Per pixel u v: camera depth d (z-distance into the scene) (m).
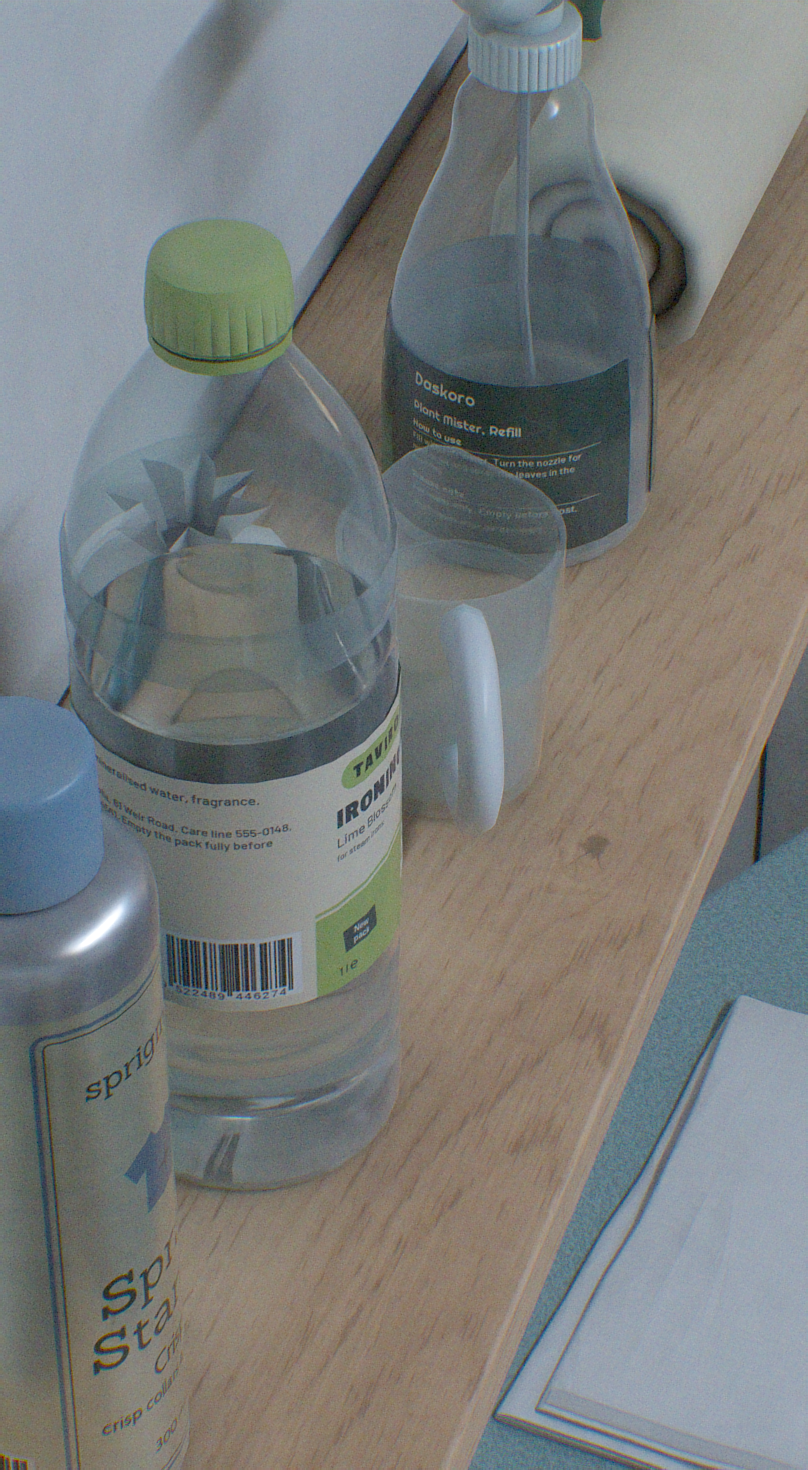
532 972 1.130
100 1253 0.920
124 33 1.160
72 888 0.865
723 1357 1.714
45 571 1.189
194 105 1.231
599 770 1.194
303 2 1.312
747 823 2.469
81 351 1.180
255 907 1.001
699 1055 1.866
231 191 1.281
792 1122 1.815
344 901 1.012
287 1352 1.026
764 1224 1.769
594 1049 1.107
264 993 1.019
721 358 1.350
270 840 0.988
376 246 1.402
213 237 0.929
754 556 1.270
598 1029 1.113
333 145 1.375
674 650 1.235
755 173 1.350
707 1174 1.791
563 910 1.149
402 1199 1.065
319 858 0.998
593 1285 1.752
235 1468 0.998
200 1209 1.063
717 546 1.274
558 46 1.174
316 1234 1.056
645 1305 1.735
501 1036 1.111
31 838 0.850
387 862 1.023
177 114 1.218
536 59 1.174
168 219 1.229
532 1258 1.050
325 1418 1.010
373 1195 1.067
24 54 1.091
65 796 0.850
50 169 1.126
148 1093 0.905
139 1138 0.908
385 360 1.253
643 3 1.378
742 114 1.347
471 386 1.222
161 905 1.006
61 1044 0.874
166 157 1.216
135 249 1.206
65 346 1.166
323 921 1.012
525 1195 1.066
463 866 1.163
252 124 1.287
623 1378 1.706
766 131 1.357
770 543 1.275
